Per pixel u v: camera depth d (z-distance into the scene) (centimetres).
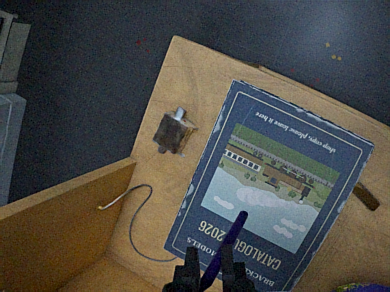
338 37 116.1
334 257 52.1
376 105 114.8
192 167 58.7
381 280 49.5
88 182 49.7
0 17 150.2
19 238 39.3
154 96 59.2
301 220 50.1
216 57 54.4
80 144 163.7
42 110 169.7
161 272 64.3
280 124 49.2
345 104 119.0
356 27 113.0
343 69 117.4
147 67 145.0
